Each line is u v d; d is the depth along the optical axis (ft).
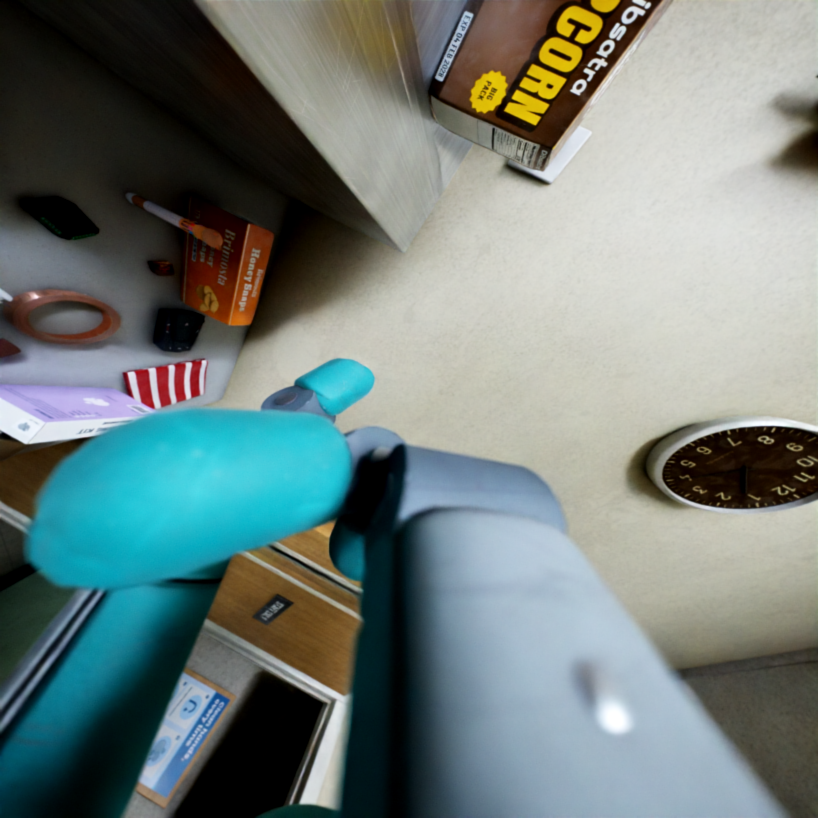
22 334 1.058
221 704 5.194
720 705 2.186
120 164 0.943
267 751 4.981
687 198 1.220
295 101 0.496
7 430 1.032
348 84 0.550
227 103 0.597
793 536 1.726
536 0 0.600
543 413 1.803
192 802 4.256
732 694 2.178
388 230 1.094
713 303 1.349
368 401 2.118
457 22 0.651
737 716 2.090
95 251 1.054
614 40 0.597
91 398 1.331
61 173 0.856
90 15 0.505
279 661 3.441
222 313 1.434
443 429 2.052
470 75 0.687
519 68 0.657
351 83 0.554
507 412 1.865
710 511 1.692
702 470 1.616
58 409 1.137
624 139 1.193
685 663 2.436
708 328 1.395
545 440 1.880
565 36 0.613
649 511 1.906
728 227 1.225
